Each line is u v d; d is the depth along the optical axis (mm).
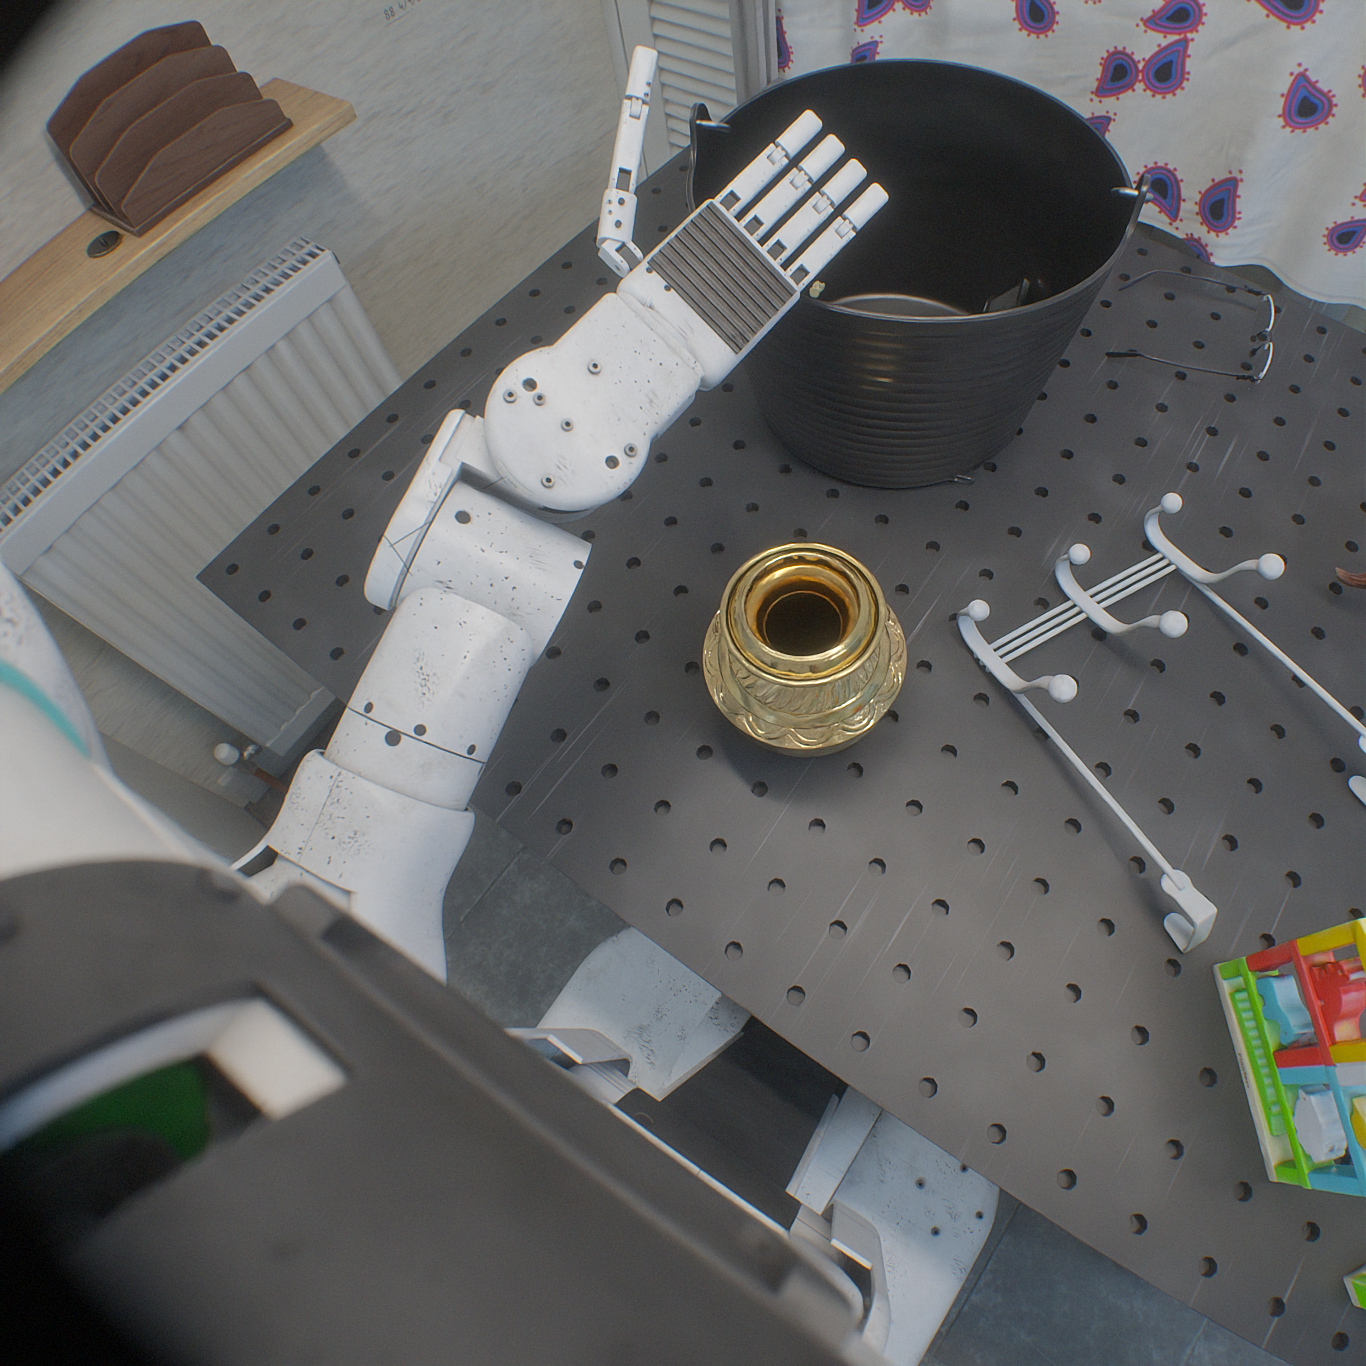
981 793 626
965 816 618
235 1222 66
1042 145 689
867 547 729
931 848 608
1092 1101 528
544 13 1124
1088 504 745
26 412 817
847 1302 97
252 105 761
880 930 583
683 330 485
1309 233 820
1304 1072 457
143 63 713
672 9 1149
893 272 846
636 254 482
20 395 803
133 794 134
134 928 89
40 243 745
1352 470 758
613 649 689
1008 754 640
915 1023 554
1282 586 702
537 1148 98
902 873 600
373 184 1052
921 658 679
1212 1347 1013
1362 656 670
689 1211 110
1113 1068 537
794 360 619
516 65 1135
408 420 811
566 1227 84
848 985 566
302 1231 68
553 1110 115
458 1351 64
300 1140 76
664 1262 89
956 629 690
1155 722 649
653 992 908
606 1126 120
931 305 858
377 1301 65
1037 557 720
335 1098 83
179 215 747
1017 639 673
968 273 819
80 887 89
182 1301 58
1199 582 689
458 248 1226
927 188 772
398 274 1160
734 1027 826
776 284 504
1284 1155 497
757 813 623
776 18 976
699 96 1255
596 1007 901
